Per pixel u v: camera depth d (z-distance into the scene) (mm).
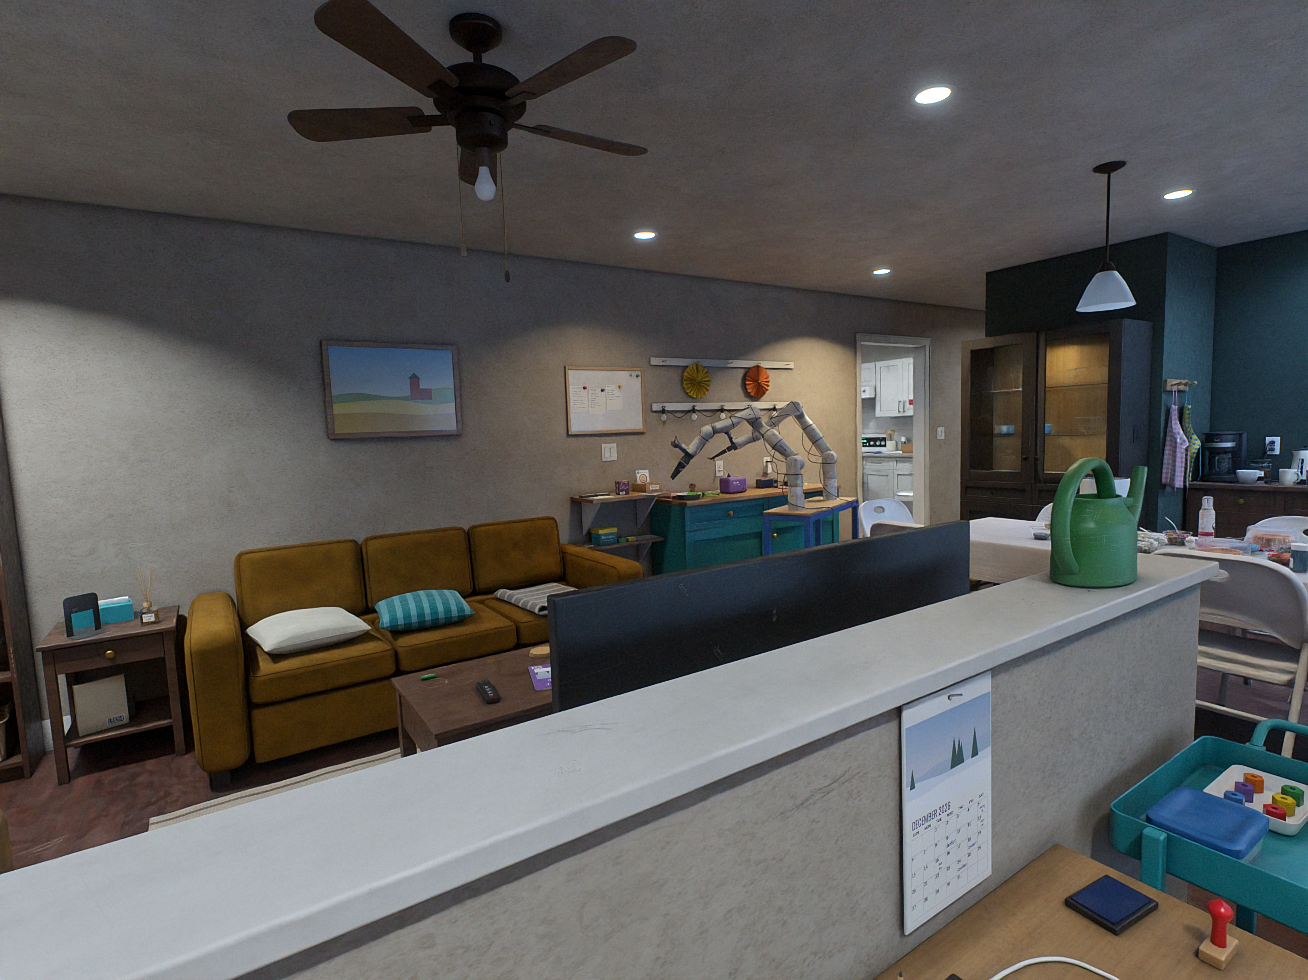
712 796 577
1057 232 4039
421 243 3767
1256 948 739
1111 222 3870
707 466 5004
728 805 588
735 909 600
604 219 3465
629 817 530
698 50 1948
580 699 912
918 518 6586
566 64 1566
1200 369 4537
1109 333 4064
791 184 3062
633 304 4564
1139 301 4273
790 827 633
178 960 352
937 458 6596
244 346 3333
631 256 4220
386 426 3708
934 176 3030
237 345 3316
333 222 3350
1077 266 4555
